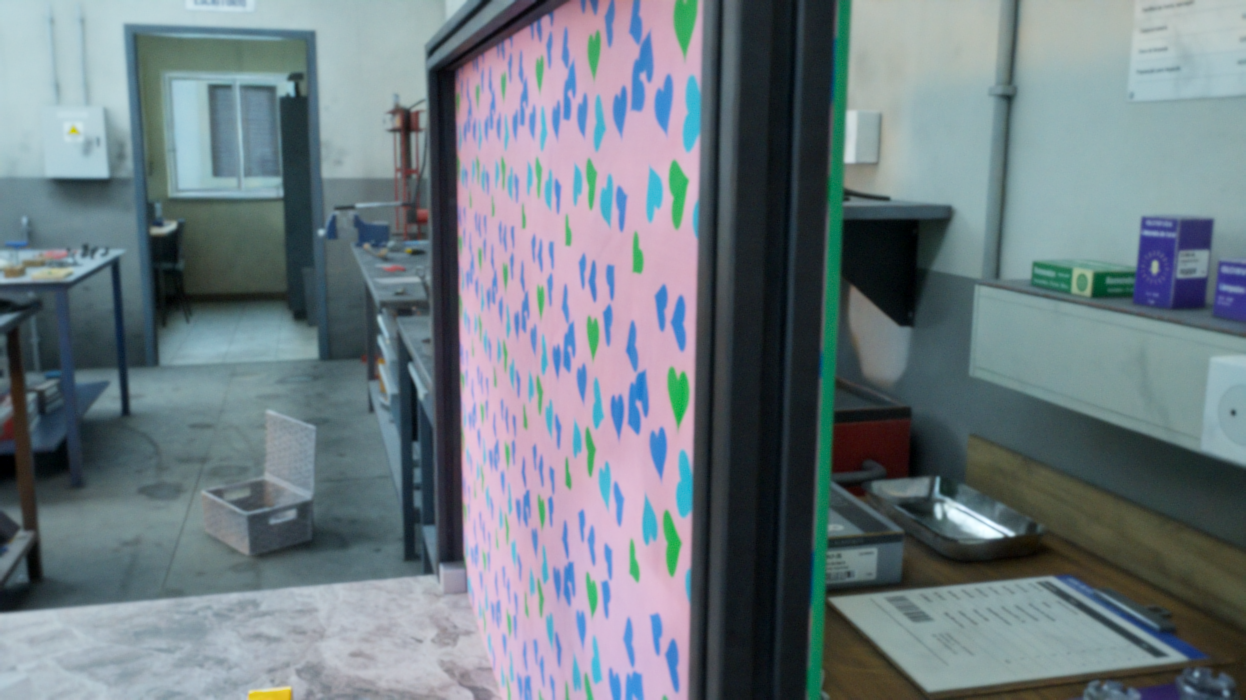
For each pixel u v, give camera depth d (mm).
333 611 1574
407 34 6986
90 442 5124
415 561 3671
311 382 6495
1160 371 1043
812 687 451
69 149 6475
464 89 1458
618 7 695
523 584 1141
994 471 1487
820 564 441
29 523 3432
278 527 3766
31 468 3411
